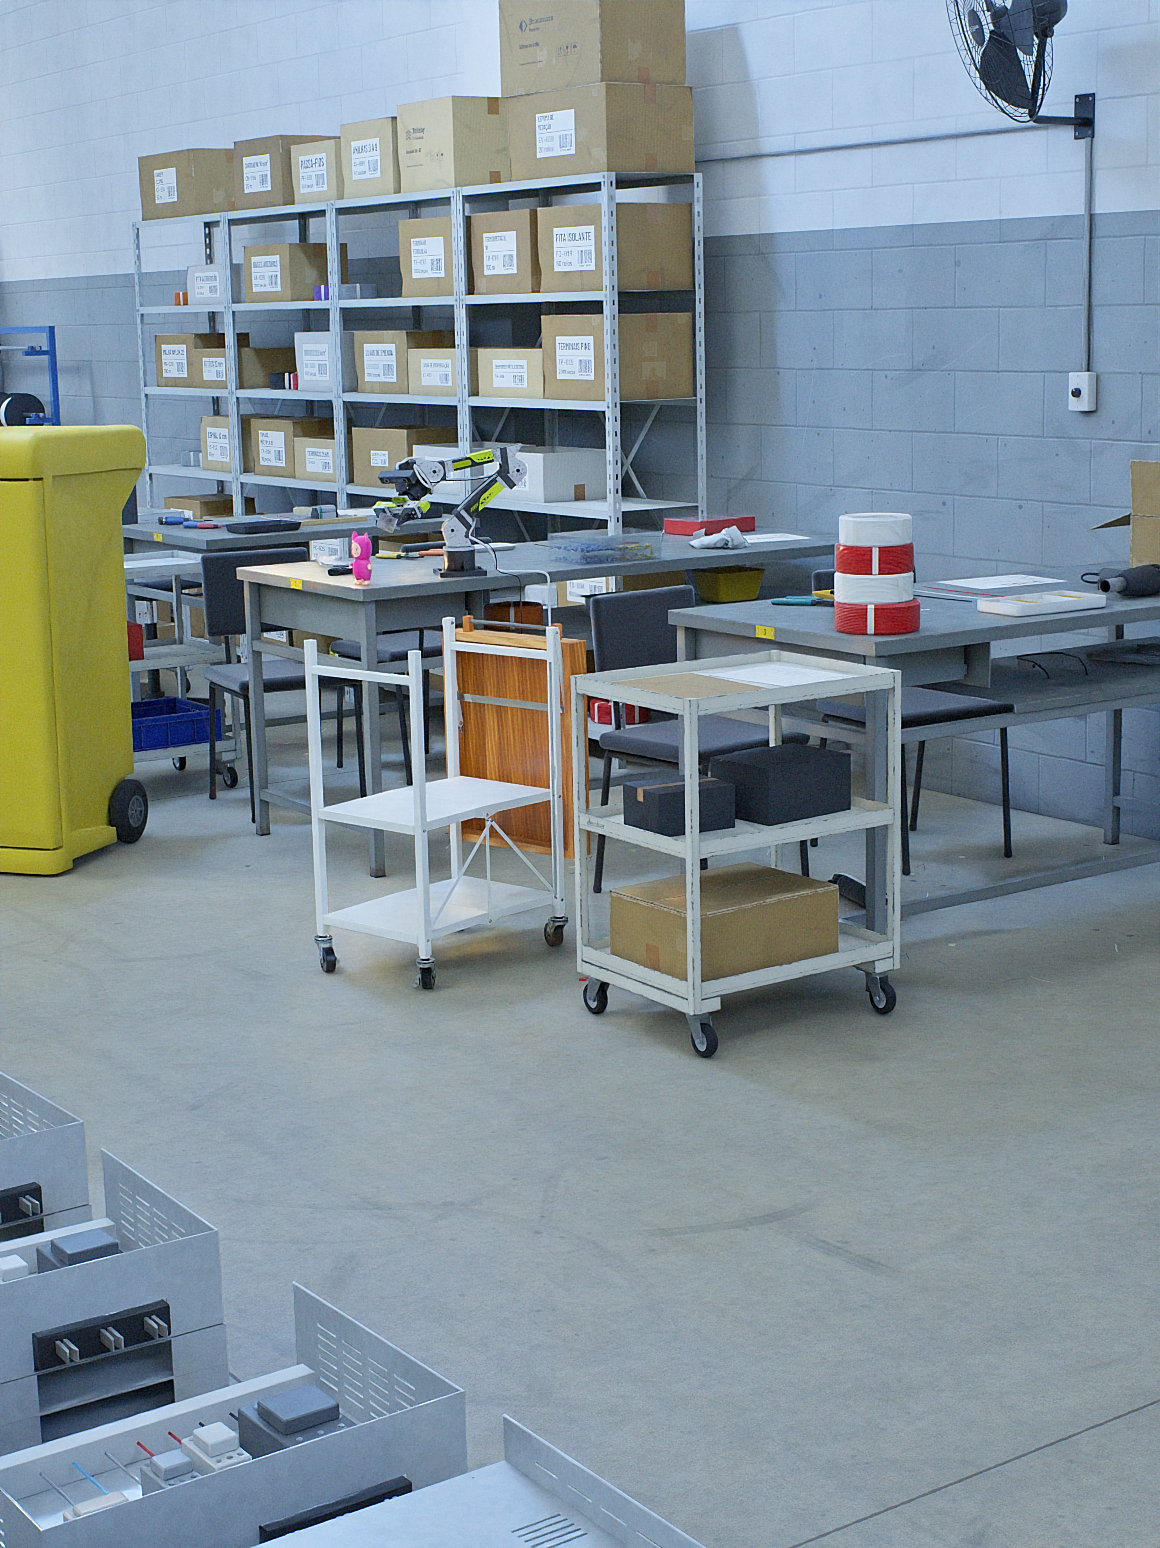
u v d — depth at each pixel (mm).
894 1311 3849
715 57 8413
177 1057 5259
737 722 6631
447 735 6218
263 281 10330
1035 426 7351
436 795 5969
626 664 6574
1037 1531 3146
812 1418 3484
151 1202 3269
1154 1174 4424
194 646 8453
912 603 5567
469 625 6172
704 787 5279
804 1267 4034
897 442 7882
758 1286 3960
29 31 13448
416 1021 5489
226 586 7951
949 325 7609
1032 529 7418
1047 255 7219
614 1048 5256
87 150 12987
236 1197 4413
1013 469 7454
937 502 7759
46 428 7078
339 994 5721
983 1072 5035
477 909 5911
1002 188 7338
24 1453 2667
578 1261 4081
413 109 9083
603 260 8132
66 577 7001
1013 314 7368
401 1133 4740
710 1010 5161
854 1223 4223
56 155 13347
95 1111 4910
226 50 11487
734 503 8646
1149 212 6866
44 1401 3017
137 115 12406
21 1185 3478
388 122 9239
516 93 8456
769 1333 3777
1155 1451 3357
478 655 6204
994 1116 4761
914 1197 4339
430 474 6932
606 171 8080
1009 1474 3302
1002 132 7308
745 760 5411
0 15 13772
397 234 10374
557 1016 5504
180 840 7450
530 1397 3572
